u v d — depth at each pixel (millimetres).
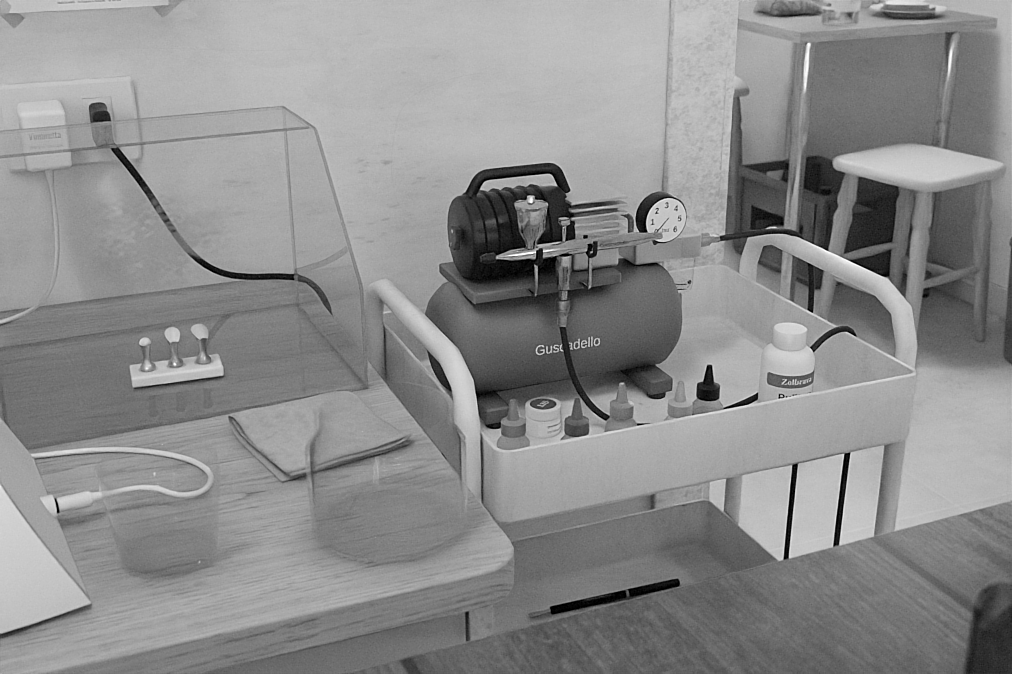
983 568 690
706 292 1323
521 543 1343
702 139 1387
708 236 1172
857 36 2982
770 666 610
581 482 950
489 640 631
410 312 1024
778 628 639
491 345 1070
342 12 1202
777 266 3604
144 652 678
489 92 1286
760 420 996
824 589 672
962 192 3353
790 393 1027
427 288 1335
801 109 3060
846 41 3715
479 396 1105
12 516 684
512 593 1351
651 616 650
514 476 925
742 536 1358
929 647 623
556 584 1367
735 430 990
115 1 1120
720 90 1375
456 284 1091
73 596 704
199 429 931
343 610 717
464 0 1243
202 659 693
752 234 1192
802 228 3633
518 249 1034
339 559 761
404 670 609
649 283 1130
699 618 648
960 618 646
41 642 684
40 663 666
